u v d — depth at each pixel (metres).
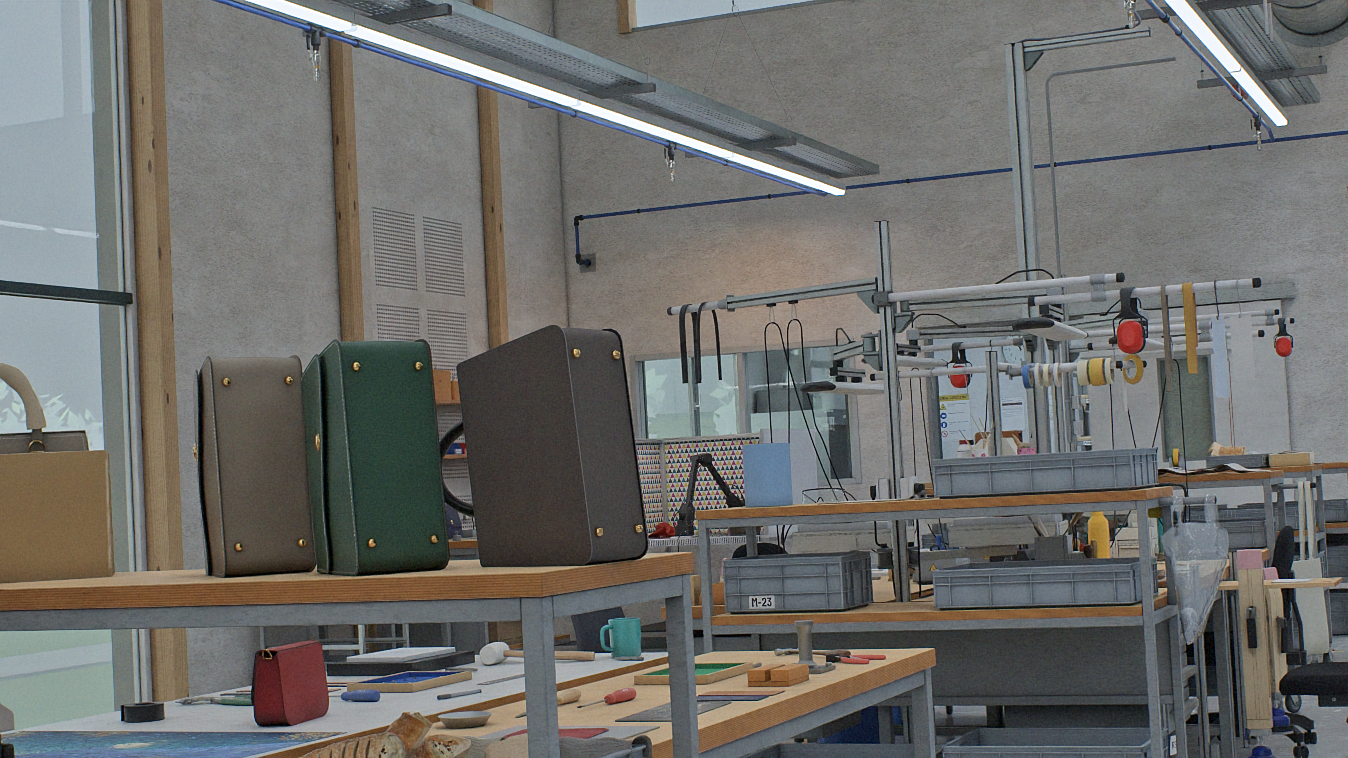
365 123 12.248
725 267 14.109
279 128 11.402
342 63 11.886
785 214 13.936
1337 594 10.965
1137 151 12.958
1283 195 12.578
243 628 10.768
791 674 4.044
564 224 14.633
